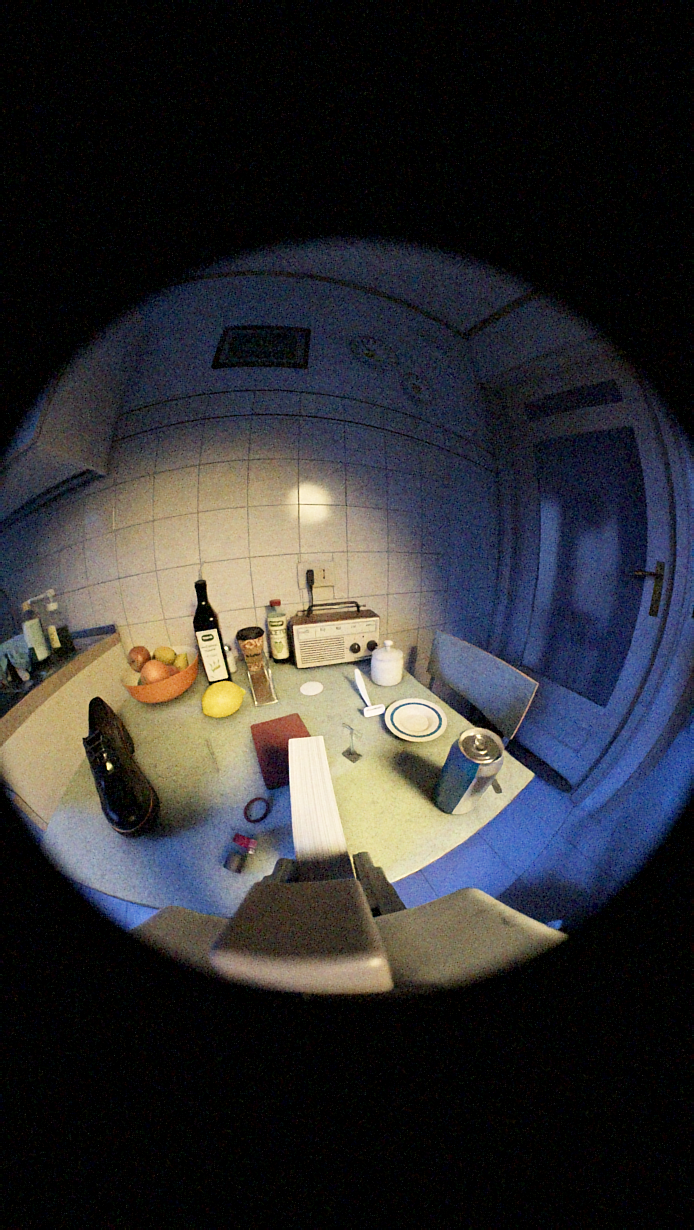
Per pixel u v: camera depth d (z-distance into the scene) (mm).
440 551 806
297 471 550
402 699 450
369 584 733
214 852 130
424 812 201
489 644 1081
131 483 362
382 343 438
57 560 286
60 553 288
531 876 252
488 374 571
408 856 146
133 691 311
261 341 324
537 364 308
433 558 801
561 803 494
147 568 461
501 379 523
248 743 322
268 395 430
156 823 135
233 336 275
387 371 513
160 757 245
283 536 594
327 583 671
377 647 604
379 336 431
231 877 106
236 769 264
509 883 270
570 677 688
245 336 291
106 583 407
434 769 268
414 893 350
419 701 416
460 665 593
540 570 816
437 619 890
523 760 801
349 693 481
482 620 1020
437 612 880
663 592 243
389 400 563
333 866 82
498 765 160
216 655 433
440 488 731
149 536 439
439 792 202
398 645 848
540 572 818
